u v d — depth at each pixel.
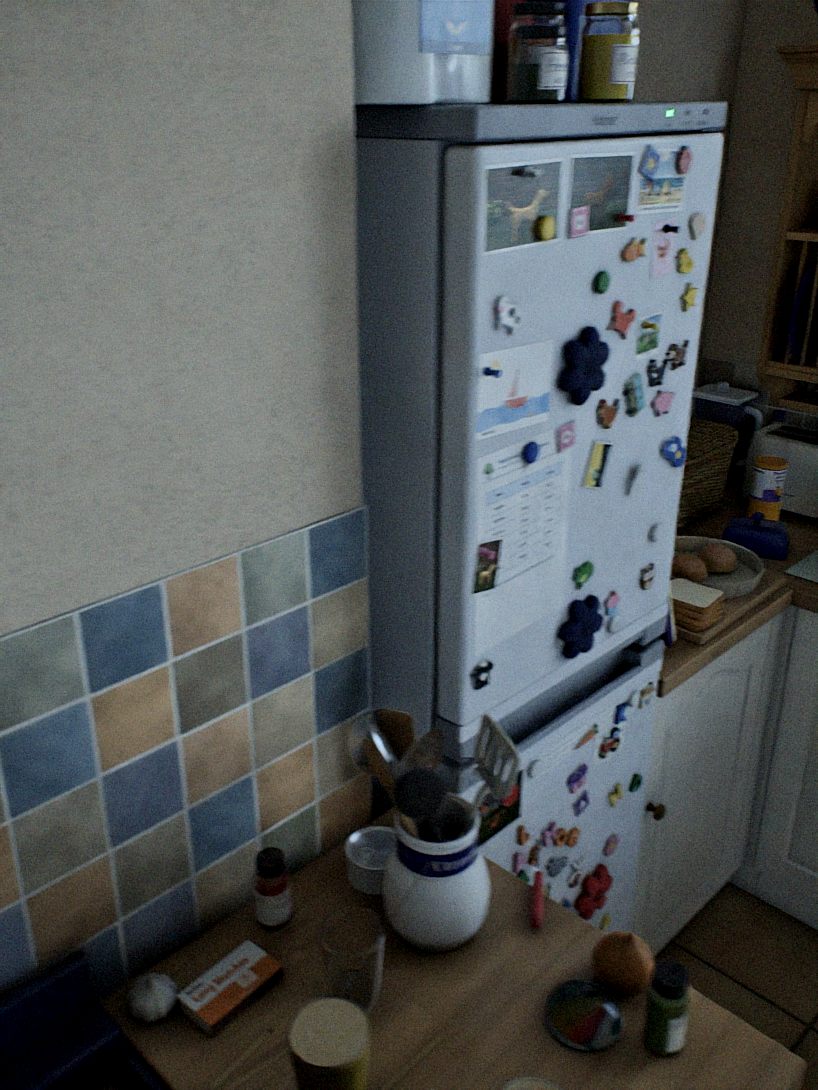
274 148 1.056
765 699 2.328
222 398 1.097
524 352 1.277
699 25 2.390
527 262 1.232
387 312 1.285
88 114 0.906
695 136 1.422
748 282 2.700
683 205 1.447
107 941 1.193
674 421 1.609
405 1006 1.196
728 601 2.106
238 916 1.325
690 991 1.218
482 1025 1.172
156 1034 1.162
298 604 1.262
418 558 1.379
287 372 1.152
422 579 1.386
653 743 1.951
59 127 0.891
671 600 1.909
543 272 1.260
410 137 1.178
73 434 0.982
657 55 2.306
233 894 1.328
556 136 1.213
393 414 1.331
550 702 1.656
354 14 1.105
